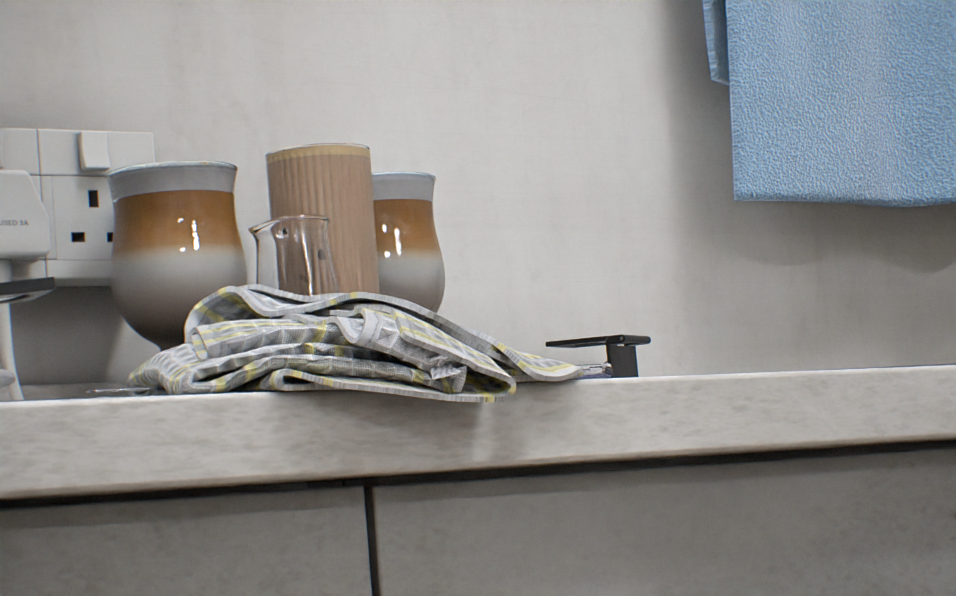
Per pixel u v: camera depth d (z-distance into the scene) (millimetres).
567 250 1615
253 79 1492
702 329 1674
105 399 923
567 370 1045
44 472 904
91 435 917
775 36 1637
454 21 1585
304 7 1520
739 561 1124
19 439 900
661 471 1104
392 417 995
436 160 1563
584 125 1637
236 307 1094
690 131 1690
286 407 967
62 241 1354
